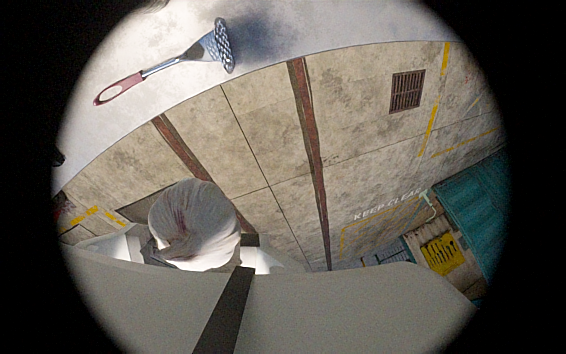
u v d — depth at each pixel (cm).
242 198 190.1
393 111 147.5
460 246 393.3
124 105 26.6
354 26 25.8
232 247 9.5
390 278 5.2
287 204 216.0
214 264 8.6
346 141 163.9
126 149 115.1
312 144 157.8
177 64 25.1
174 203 7.9
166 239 7.4
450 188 271.2
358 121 149.3
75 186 118.1
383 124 157.0
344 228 310.6
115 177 129.0
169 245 7.4
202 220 8.0
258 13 22.3
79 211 140.8
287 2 21.5
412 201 310.7
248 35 24.8
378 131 162.4
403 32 26.8
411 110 149.8
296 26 25.0
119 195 144.4
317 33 26.4
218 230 8.3
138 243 7.6
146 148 120.7
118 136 30.4
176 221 7.5
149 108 29.0
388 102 139.2
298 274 5.5
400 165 212.5
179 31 21.1
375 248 489.6
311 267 453.5
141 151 121.0
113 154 113.6
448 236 420.6
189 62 25.5
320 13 23.6
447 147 209.9
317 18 24.3
